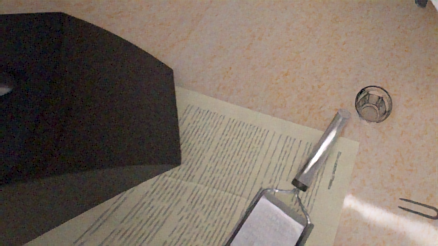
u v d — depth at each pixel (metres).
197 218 0.315
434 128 0.382
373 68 0.422
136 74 0.311
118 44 0.304
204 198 0.323
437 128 0.382
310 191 0.334
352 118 0.382
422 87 0.412
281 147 0.357
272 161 0.348
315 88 0.400
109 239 0.313
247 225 0.305
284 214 0.312
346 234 0.314
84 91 0.253
